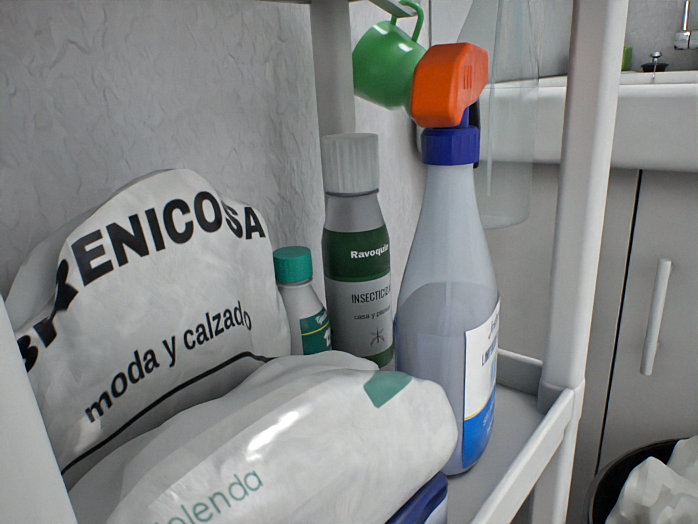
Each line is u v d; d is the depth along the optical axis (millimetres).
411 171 694
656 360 604
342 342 434
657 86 481
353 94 438
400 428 236
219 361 293
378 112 615
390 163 653
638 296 595
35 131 337
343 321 426
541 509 421
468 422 320
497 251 692
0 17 311
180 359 273
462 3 706
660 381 609
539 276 665
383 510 230
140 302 250
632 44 1008
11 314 245
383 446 225
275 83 486
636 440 651
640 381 624
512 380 423
